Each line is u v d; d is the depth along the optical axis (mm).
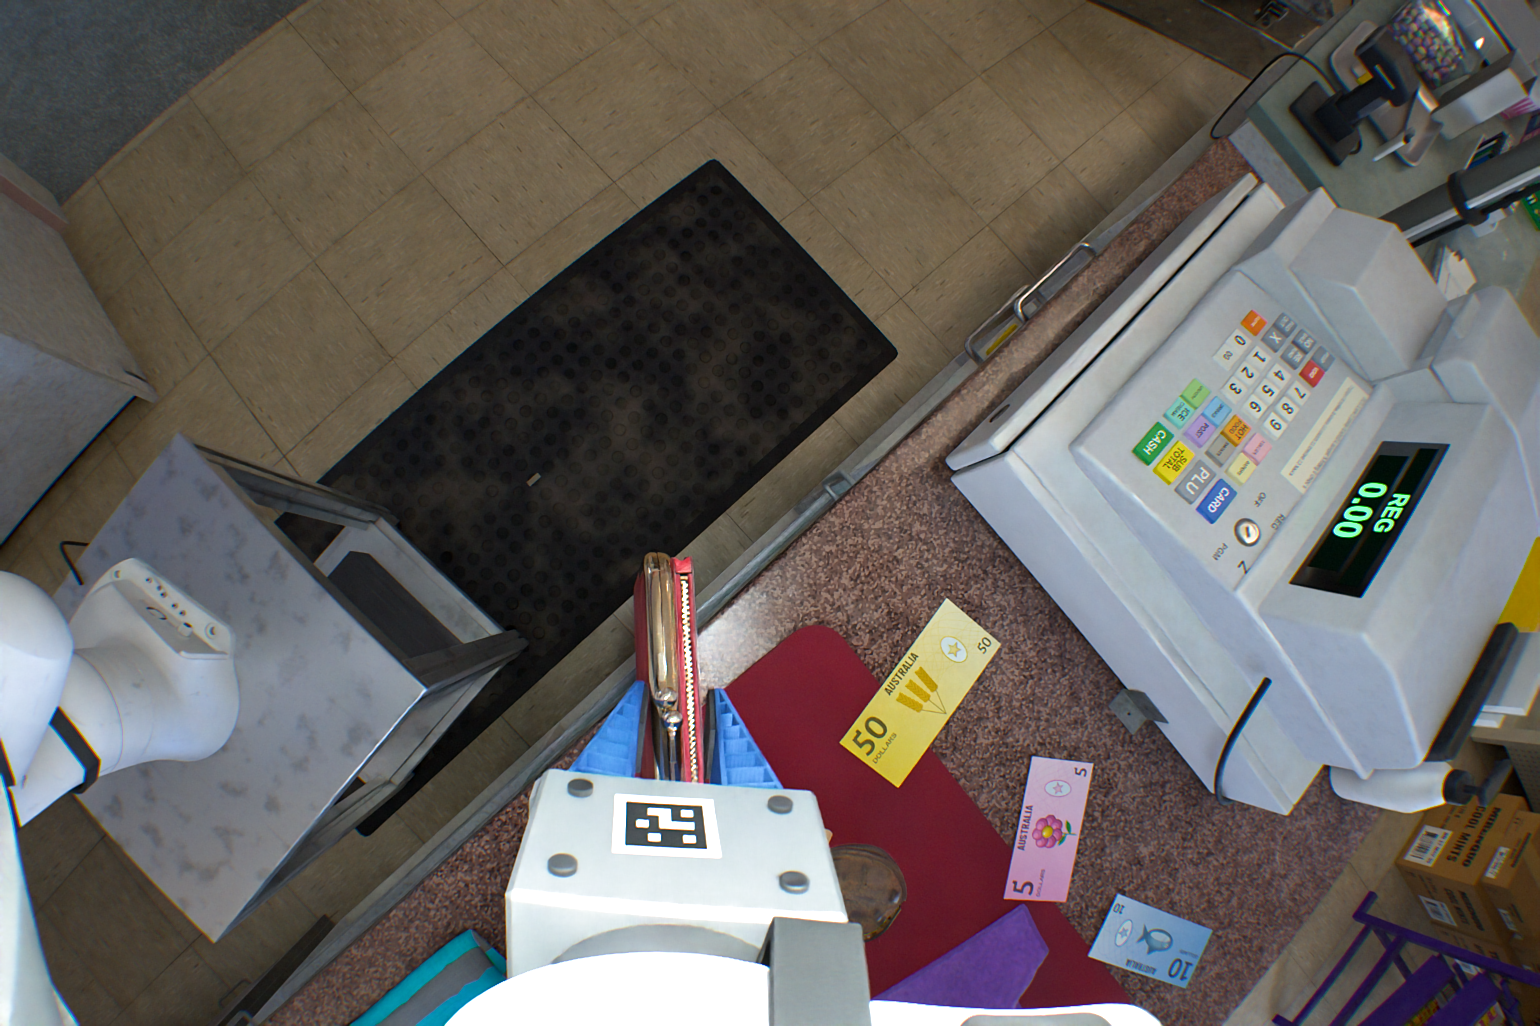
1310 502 522
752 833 171
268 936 1392
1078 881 677
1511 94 824
